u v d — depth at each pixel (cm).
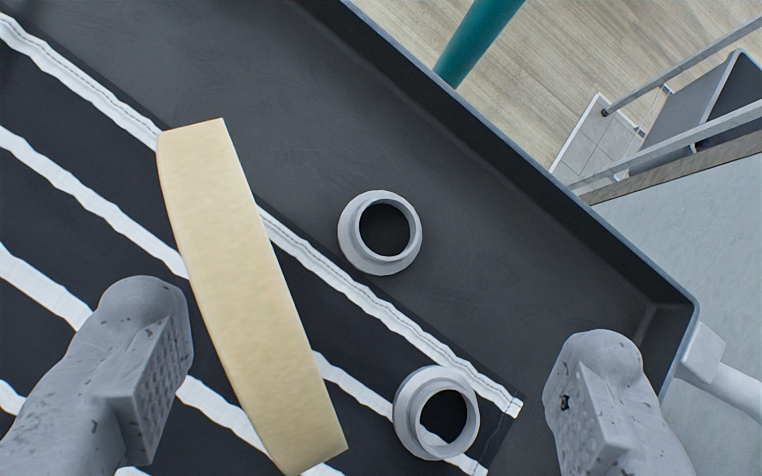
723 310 34.1
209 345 17.7
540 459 21.4
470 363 20.9
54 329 16.3
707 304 35.7
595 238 22.7
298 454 9.1
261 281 7.7
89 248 17.0
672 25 154.1
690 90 106.8
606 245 22.7
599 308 23.8
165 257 17.7
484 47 52.3
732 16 164.7
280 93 20.3
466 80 125.1
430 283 21.1
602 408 9.2
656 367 22.0
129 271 17.3
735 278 35.1
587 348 10.6
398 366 19.9
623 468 8.4
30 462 6.5
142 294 9.6
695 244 41.4
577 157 132.2
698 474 27.7
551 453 21.6
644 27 149.8
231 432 17.5
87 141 17.5
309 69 20.9
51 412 7.4
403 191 21.4
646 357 22.9
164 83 18.9
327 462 18.4
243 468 17.4
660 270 21.9
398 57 19.9
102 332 9.4
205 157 8.6
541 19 136.8
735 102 108.4
